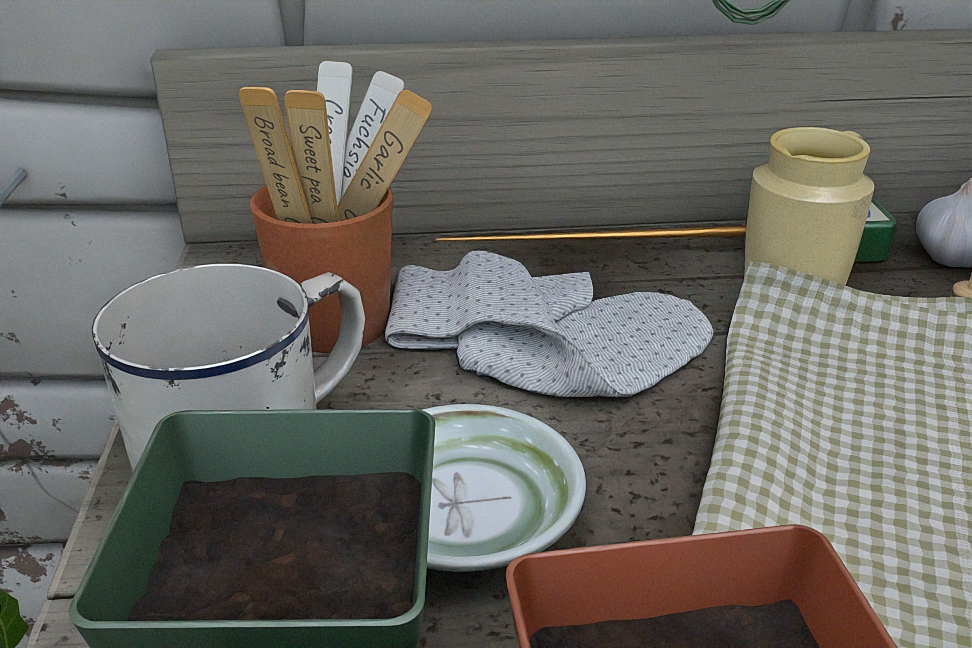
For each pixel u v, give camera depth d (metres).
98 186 0.612
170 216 0.635
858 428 0.434
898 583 0.353
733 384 0.448
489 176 0.599
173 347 0.416
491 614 0.344
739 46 0.572
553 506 0.375
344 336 0.436
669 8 0.594
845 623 0.246
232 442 0.312
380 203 0.498
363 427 0.311
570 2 0.584
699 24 0.601
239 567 0.280
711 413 0.448
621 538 0.377
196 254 0.591
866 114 0.603
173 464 0.308
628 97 0.581
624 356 0.484
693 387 0.467
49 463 0.730
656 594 0.264
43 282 0.644
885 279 0.563
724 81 0.582
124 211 0.636
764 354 0.480
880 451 0.420
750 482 0.387
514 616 0.236
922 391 0.460
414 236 0.613
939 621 0.338
